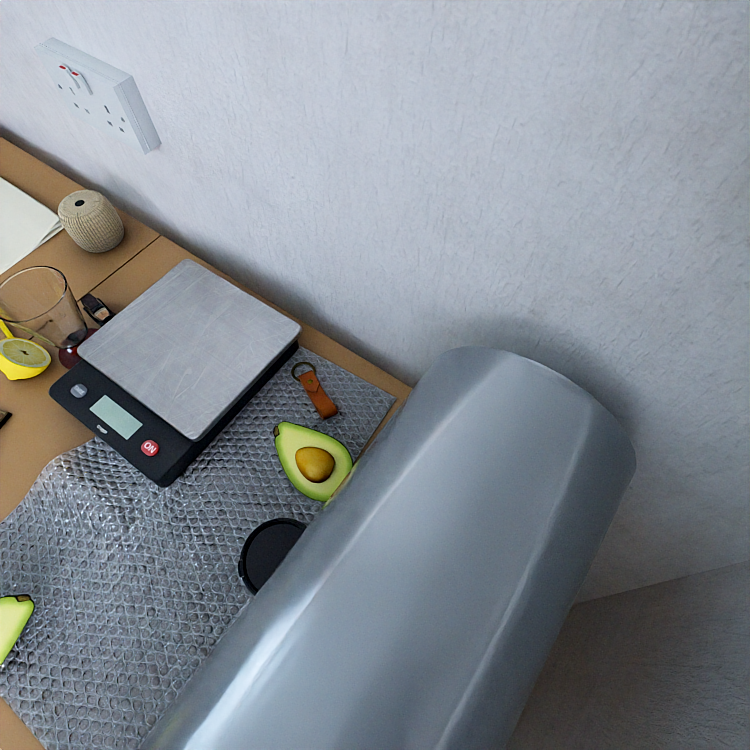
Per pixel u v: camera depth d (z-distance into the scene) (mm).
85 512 569
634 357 413
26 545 551
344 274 598
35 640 504
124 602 521
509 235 398
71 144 822
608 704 632
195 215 732
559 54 279
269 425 619
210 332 632
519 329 476
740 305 323
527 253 400
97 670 490
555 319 436
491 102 324
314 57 385
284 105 445
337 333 735
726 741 409
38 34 619
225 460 597
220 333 631
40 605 521
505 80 308
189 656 495
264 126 483
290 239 615
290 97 433
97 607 519
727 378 372
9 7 613
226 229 704
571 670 814
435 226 442
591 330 420
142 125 599
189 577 532
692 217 301
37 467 596
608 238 346
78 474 591
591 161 313
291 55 397
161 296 666
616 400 467
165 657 495
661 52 250
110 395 605
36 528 560
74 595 525
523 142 331
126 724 468
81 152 822
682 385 404
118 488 582
